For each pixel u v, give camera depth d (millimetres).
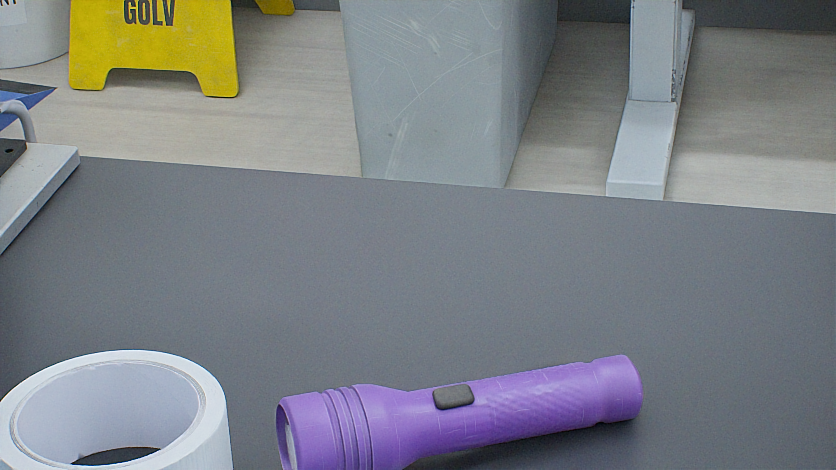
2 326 884
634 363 830
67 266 934
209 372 839
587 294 885
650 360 831
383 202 980
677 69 2634
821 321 854
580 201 971
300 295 897
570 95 2774
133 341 866
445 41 2332
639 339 847
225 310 888
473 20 2306
